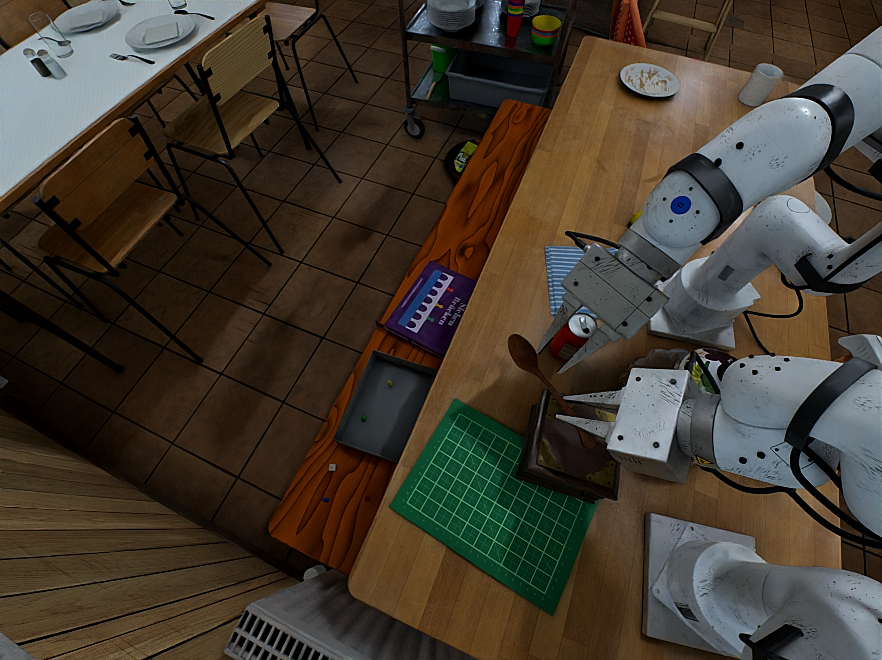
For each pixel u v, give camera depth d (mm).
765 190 338
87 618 512
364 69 2518
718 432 354
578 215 924
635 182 978
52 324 1223
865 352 477
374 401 996
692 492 636
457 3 1694
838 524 610
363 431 960
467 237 1252
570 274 486
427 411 702
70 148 1065
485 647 541
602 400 497
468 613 560
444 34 1711
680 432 388
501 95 1892
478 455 663
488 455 663
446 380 730
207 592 775
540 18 1636
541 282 833
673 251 420
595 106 1128
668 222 377
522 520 616
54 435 1353
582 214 926
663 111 1120
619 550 598
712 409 367
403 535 609
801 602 346
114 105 1144
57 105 1152
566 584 577
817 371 289
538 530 609
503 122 1529
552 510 623
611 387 723
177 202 1362
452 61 1916
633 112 1116
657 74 1196
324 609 700
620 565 588
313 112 2139
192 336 1598
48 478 949
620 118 1102
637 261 442
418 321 1064
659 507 626
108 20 1408
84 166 952
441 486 640
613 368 741
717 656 532
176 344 1581
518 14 1612
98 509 915
